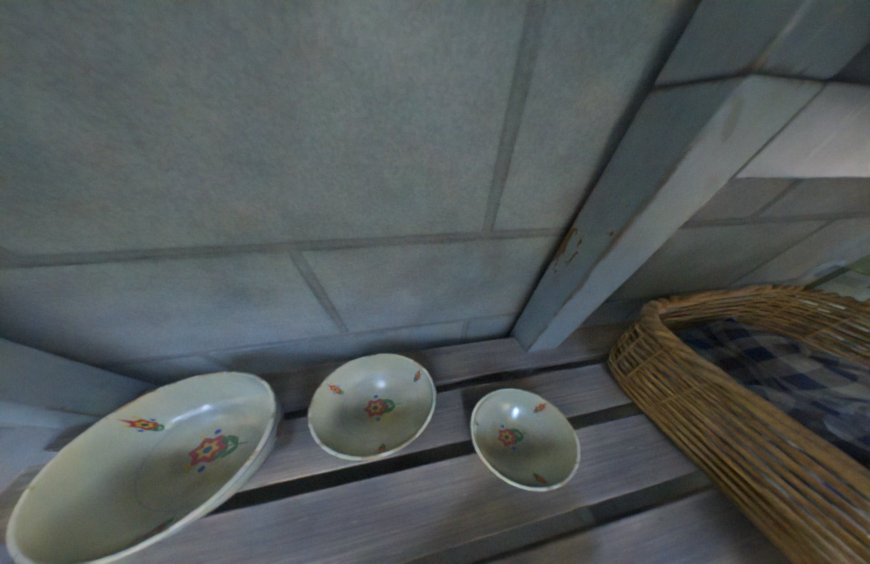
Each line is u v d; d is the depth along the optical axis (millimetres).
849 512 152
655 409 277
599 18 135
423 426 229
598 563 194
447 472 244
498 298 356
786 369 261
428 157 177
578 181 219
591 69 153
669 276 407
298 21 115
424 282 292
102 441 216
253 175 164
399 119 155
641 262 228
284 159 160
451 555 284
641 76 162
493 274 306
